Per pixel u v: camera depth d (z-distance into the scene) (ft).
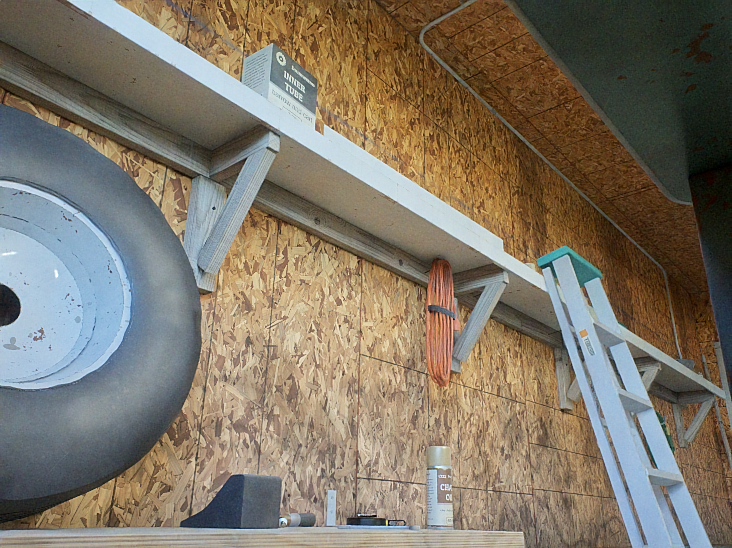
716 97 1.042
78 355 3.943
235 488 4.064
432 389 8.010
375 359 7.258
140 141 5.294
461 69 10.465
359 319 7.195
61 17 4.371
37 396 3.401
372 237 7.528
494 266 8.280
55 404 3.448
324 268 6.927
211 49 6.359
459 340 8.298
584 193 14.326
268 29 7.119
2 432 3.190
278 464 5.813
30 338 3.927
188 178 5.759
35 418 3.338
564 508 10.091
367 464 6.749
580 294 8.462
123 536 2.539
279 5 7.372
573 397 10.784
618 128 1.125
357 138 7.986
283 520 4.615
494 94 11.063
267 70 5.847
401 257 7.909
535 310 10.165
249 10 6.943
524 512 9.091
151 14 5.870
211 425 5.351
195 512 5.057
